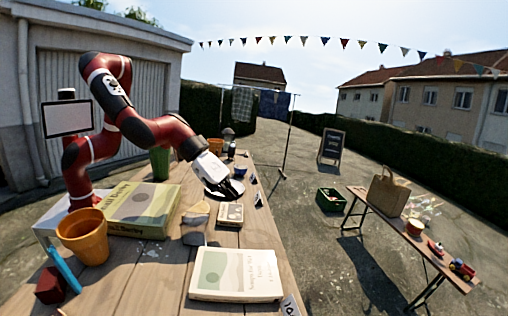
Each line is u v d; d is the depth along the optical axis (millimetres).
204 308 314
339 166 4085
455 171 2823
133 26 1978
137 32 2105
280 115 2830
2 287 421
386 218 1217
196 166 512
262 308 332
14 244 699
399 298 896
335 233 1730
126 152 3008
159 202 585
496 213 1721
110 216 452
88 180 662
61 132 501
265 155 4427
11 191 1206
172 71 3244
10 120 1032
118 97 390
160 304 297
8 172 1122
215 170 535
